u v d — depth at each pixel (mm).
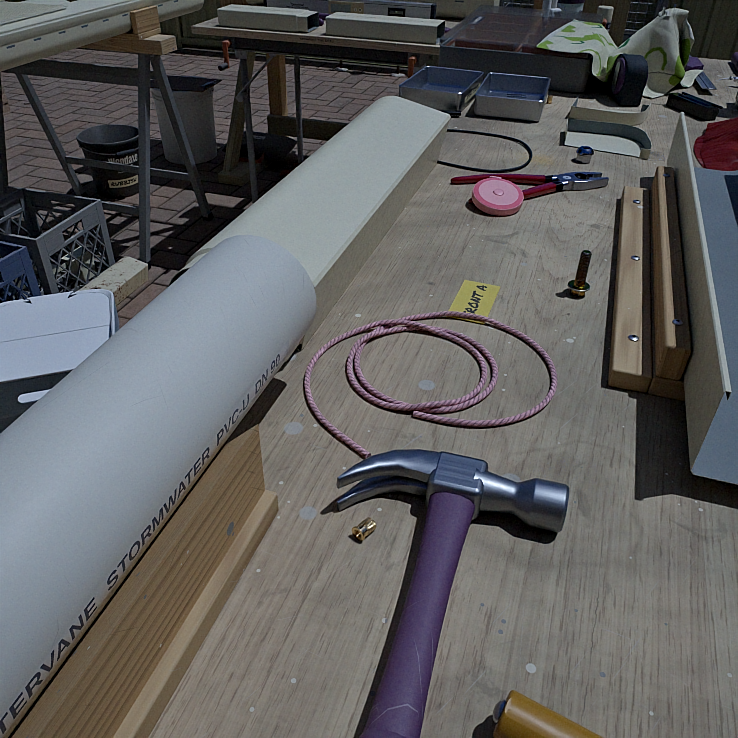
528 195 819
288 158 3446
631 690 331
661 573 387
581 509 425
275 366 433
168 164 3355
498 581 381
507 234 744
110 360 347
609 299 635
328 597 371
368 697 326
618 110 1144
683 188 695
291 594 372
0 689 243
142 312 395
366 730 294
